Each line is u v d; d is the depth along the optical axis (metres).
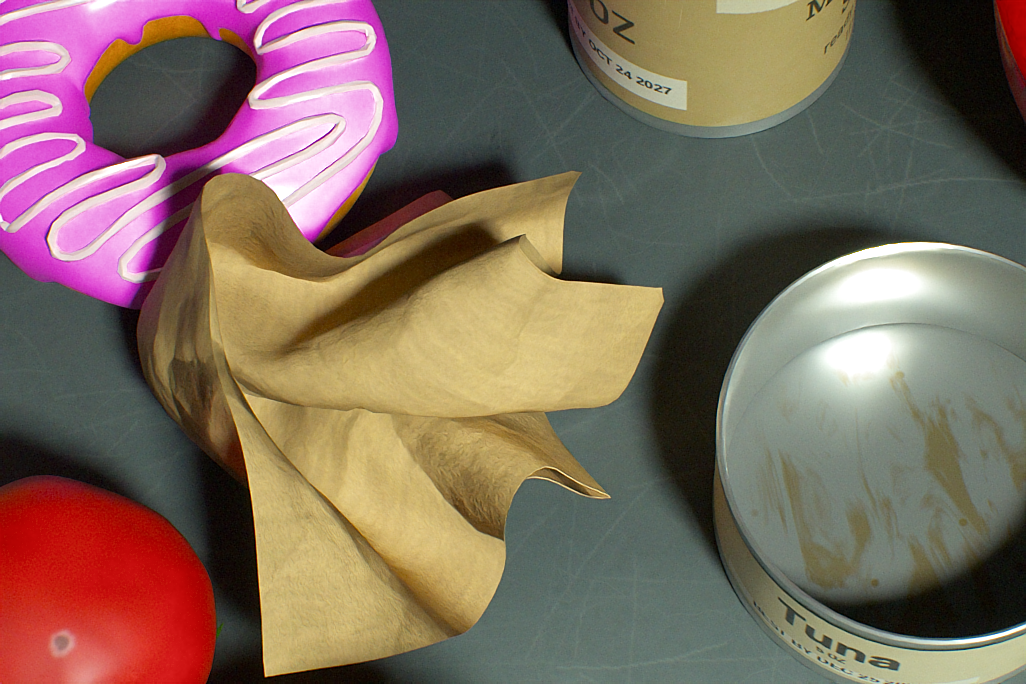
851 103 0.482
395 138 0.470
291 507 0.386
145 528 0.393
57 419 0.462
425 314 0.410
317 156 0.450
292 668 0.381
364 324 0.419
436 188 0.481
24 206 0.450
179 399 0.411
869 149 0.477
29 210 0.449
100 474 0.456
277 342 0.432
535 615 0.434
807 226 0.469
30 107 0.460
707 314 0.462
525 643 0.432
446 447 0.424
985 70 0.484
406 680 0.430
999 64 0.484
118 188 0.445
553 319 0.412
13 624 0.371
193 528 0.449
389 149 0.472
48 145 0.454
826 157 0.477
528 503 0.445
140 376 0.465
